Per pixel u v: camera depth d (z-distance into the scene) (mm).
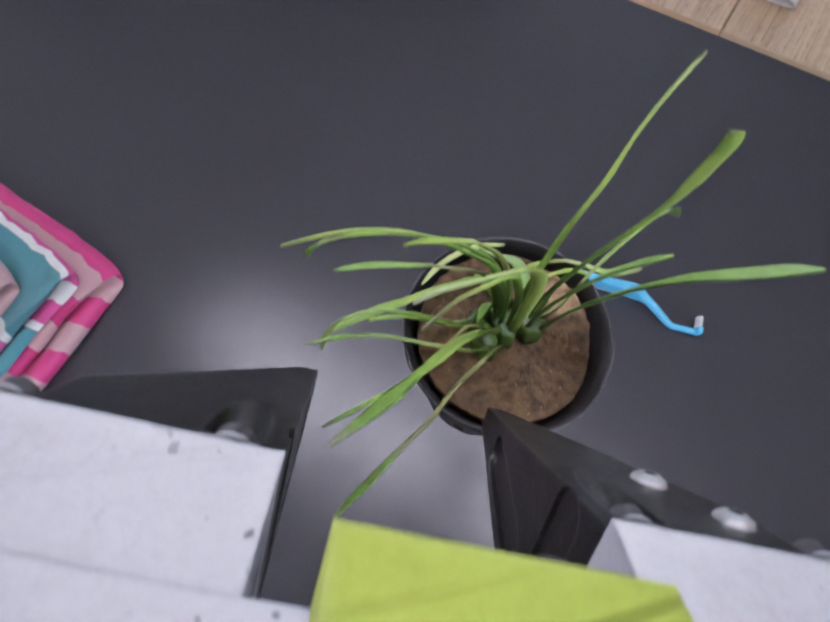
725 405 422
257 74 557
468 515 407
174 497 57
